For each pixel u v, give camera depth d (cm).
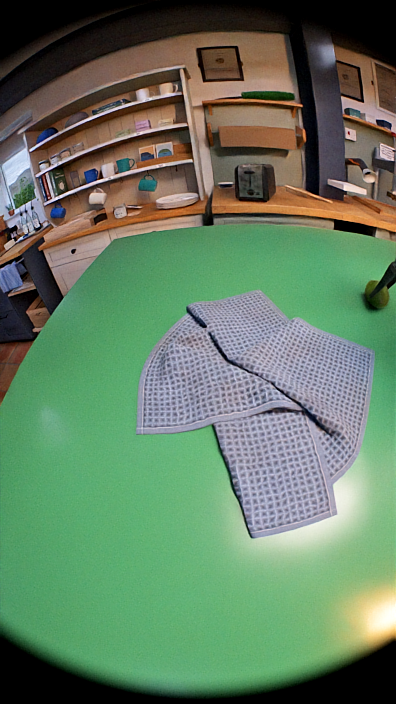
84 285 64.1
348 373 33.1
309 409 28.2
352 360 34.7
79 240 126.5
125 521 22.7
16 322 164.7
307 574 14.9
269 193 84.5
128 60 52.2
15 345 190.6
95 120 80.5
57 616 9.8
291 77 58.4
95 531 21.4
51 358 44.3
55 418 34.1
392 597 7.3
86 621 10.4
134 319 49.0
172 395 35.0
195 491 25.2
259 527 20.2
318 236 71.8
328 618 9.0
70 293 62.5
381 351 35.1
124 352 42.7
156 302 52.1
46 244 124.8
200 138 105.5
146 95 69.9
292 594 13.3
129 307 52.2
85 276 68.5
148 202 140.9
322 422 27.2
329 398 30.9
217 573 17.2
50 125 82.1
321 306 45.2
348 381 32.2
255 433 29.1
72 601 12.6
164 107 86.0
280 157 107.9
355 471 22.9
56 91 60.0
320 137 74.9
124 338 45.3
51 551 18.0
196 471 27.1
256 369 33.7
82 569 16.9
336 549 16.3
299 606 11.7
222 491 24.9
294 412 30.2
